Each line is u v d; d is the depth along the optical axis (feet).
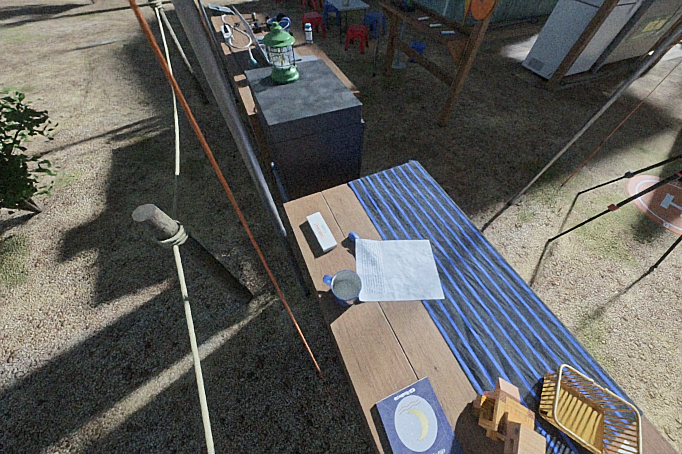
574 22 9.354
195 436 3.598
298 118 2.608
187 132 7.719
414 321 2.288
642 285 5.329
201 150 7.255
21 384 3.862
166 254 5.263
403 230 2.878
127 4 14.460
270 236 5.638
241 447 3.551
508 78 10.950
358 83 10.071
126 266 5.067
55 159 6.774
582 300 5.071
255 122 4.318
